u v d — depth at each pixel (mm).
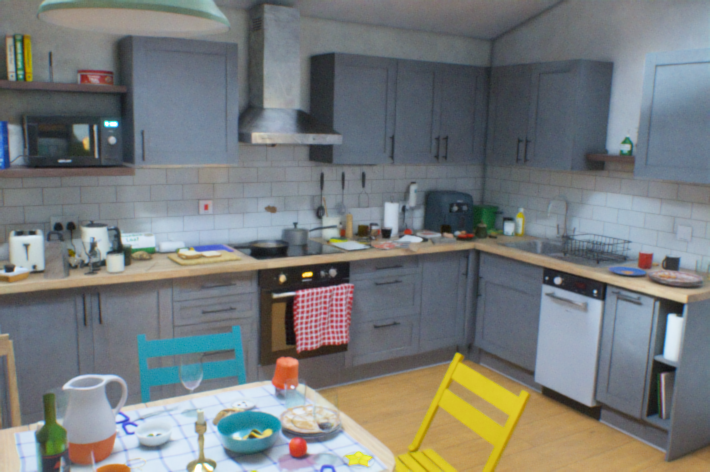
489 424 2262
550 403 4052
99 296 3249
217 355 3694
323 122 4215
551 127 4228
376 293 4203
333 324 3935
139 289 3392
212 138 3724
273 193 4322
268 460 1843
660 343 3450
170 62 3530
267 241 4090
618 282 3521
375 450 1921
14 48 3318
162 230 3977
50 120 3238
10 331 3100
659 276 3477
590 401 3758
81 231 3733
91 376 1845
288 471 1760
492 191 5195
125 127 3671
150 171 3880
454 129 4629
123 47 3583
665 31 3834
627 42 4060
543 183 4728
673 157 3508
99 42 3623
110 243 3719
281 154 4305
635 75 4028
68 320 3239
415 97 4408
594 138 4179
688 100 3411
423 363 4589
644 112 3631
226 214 4175
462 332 4647
